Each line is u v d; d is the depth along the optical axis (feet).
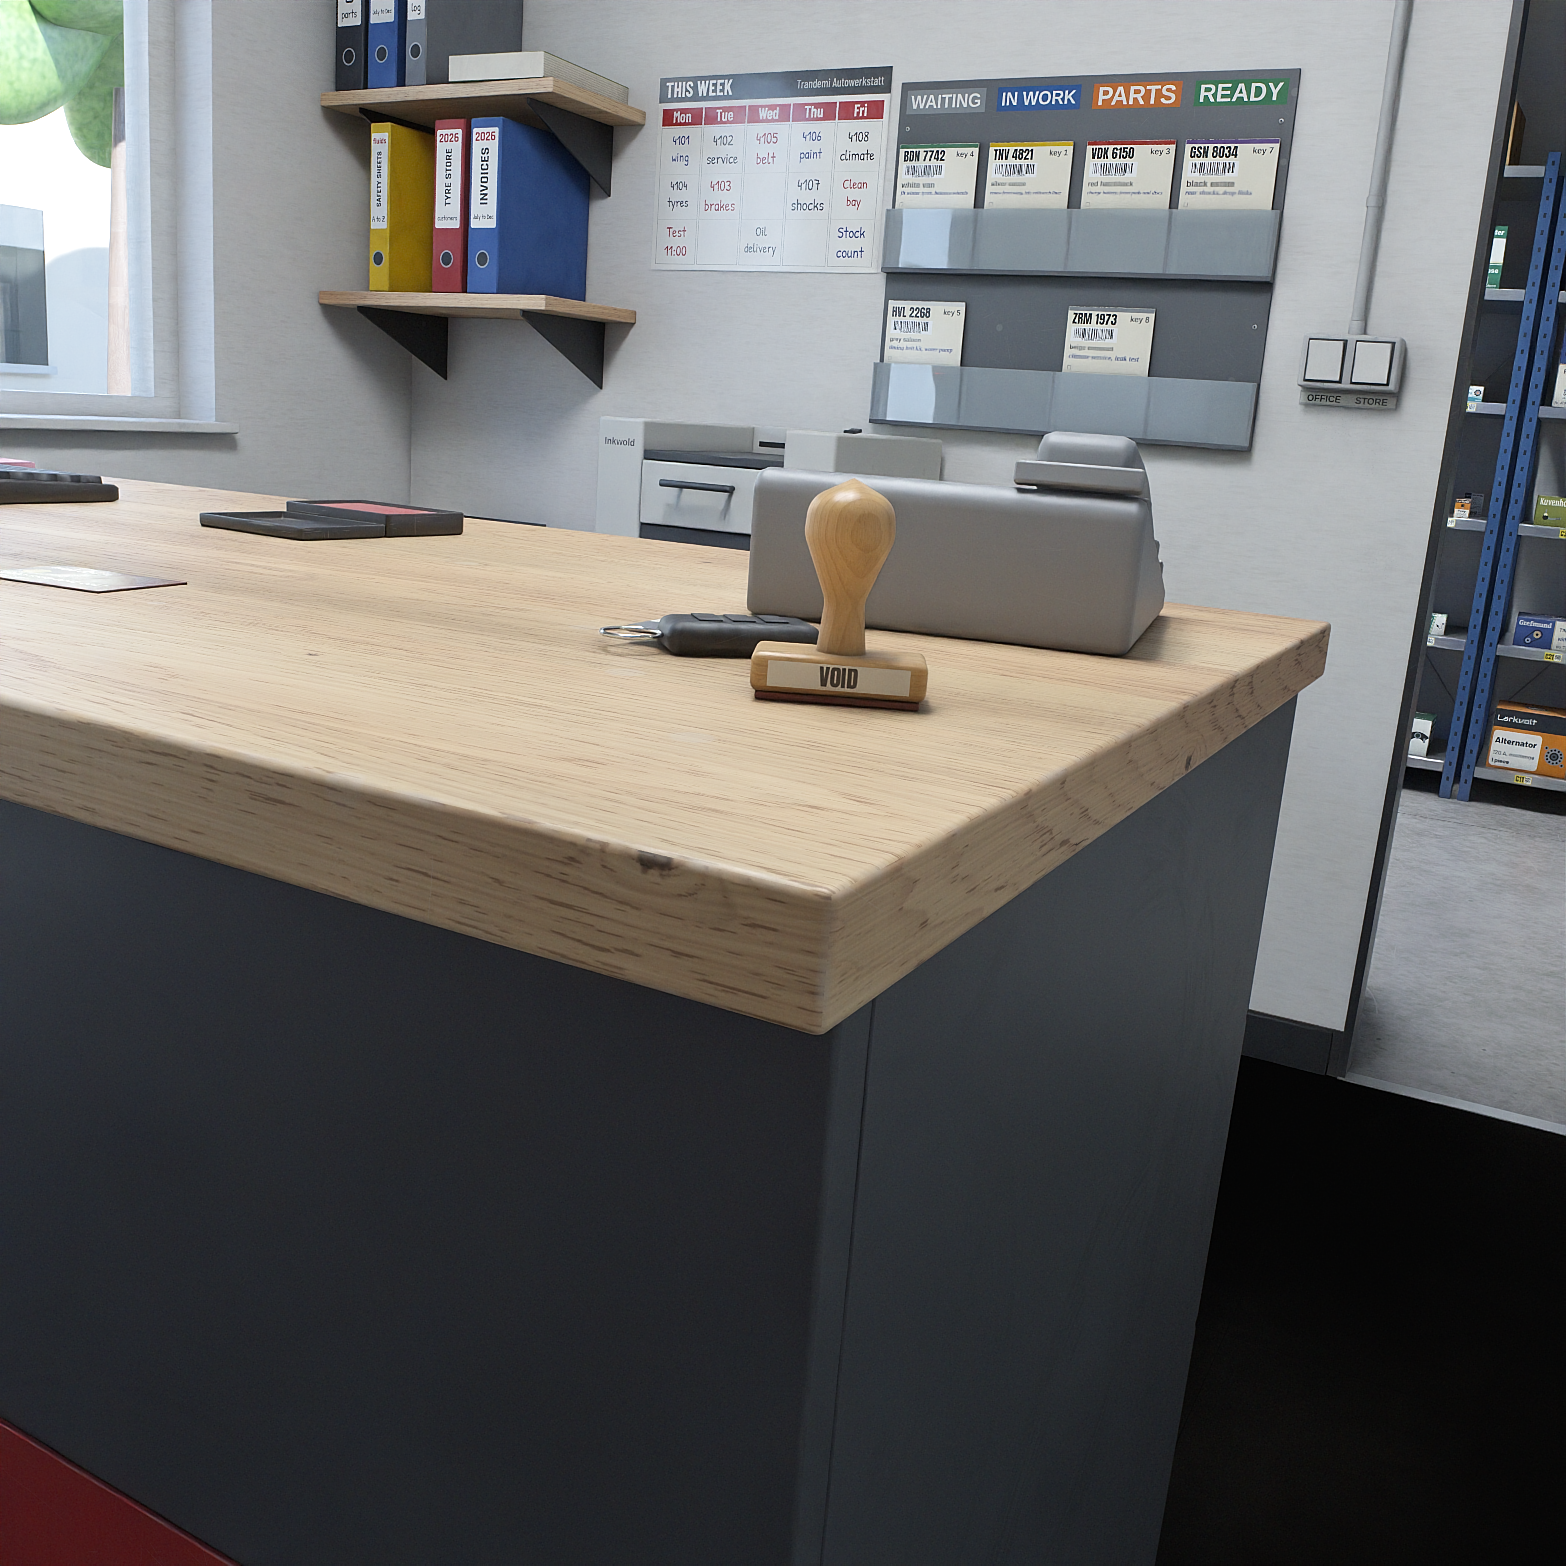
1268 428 7.918
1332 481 7.810
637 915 1.102
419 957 1.357
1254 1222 6.712
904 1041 1.284
